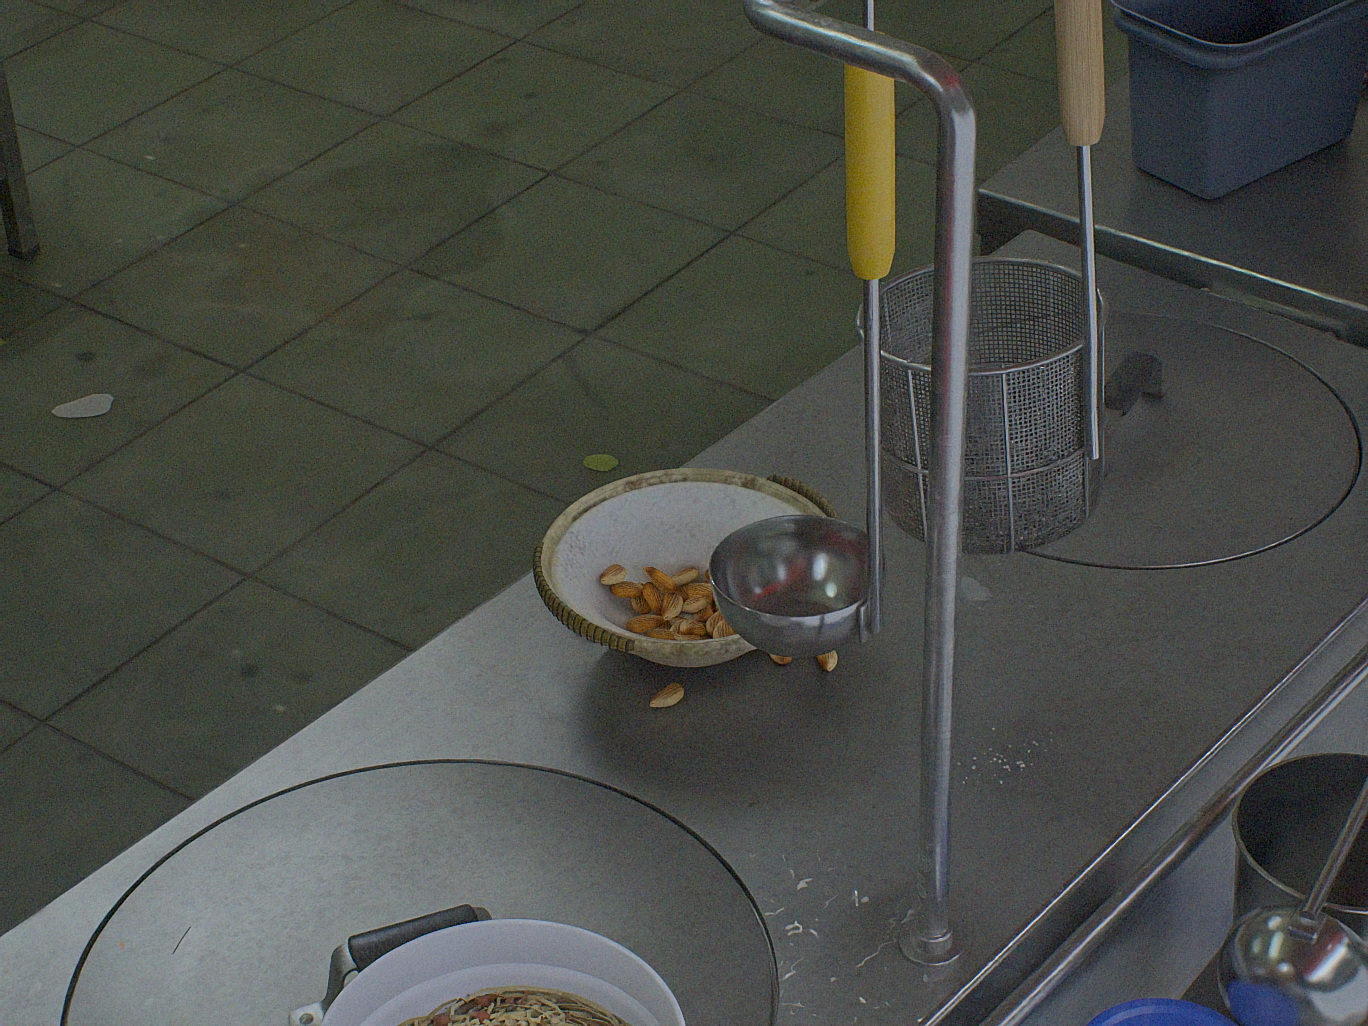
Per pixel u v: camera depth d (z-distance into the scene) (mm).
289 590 2903
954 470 1212
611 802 1486
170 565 2946
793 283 3402
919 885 1361
